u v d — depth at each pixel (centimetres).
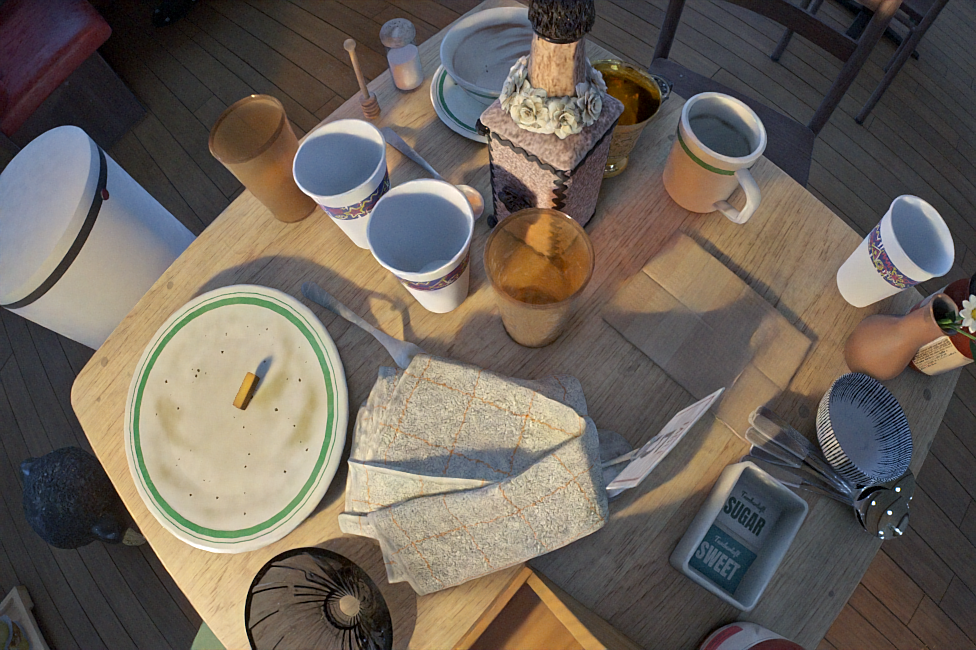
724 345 44.5
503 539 37.2
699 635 37.2
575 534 37.2
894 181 136.0
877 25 62.6
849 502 37.5
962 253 127.4
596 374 44.6
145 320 48.1
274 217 51.0
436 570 38.4
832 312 45.4
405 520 37.7
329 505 41.9
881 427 39.9
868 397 40.8
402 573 38.2
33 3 128.0
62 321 70.7
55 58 113.3
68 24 116.8
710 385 43.4
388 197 37.6
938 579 98.3
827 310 45.5
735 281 46.4
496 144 36.3
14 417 122.2
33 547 109.2
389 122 54.2
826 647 96.6
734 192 49.9
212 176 144.7
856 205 133.3
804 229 48.4
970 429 110.2
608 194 50.1
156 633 102.9
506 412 39.9
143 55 169.9
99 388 45.9
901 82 150.8
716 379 43.6
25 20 124.0
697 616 37.7
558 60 28.2
